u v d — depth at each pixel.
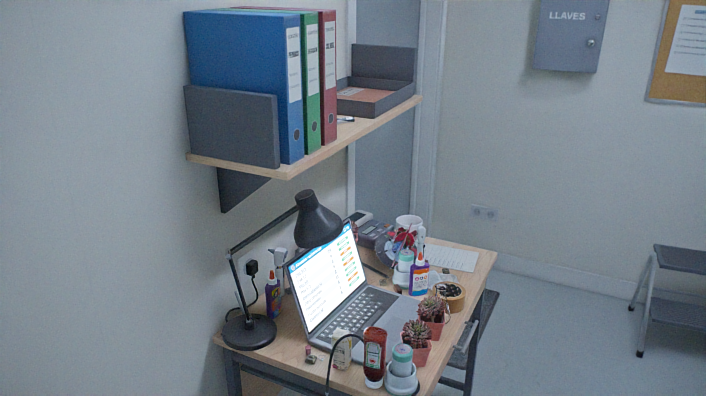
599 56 2.531
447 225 3.278
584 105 2.677
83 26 0.957
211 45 1.150
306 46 1.138
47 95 0.920
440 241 1.972
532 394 2.263
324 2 1.691
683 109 2.486
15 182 0.897
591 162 2.760
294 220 1.776
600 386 2.307
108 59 1.017
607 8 2.404
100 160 1.043
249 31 1.093
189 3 1.177
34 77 0.893
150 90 1.124
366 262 1.828
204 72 1.185
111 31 1.011
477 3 2.735
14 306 0.936
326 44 1.214
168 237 1.254
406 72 1.811
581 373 2.382
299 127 1.174
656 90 2.500
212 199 1.374
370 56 1.850
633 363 2.443
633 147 2.643
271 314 1.518
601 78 2.598
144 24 1.078
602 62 2.571
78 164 1.001
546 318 2.761
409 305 1.566
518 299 2.921
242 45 1.113
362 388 1.276
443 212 3.258
